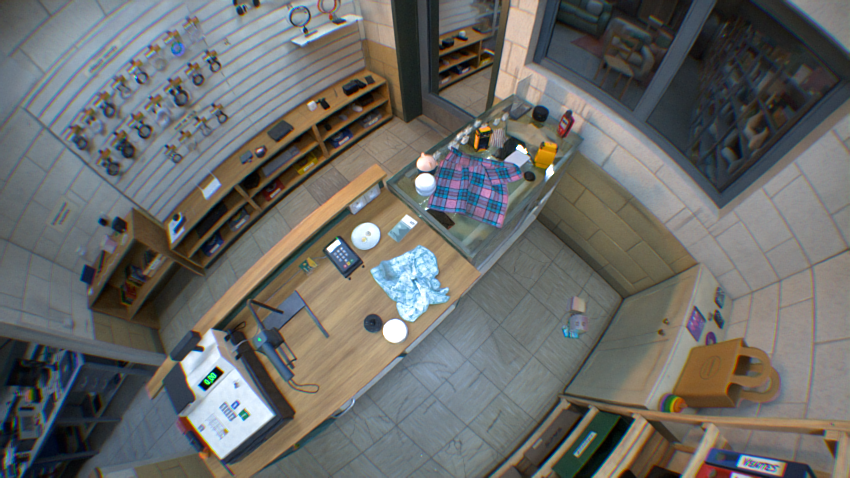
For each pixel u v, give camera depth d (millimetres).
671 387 768
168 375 631
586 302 1836
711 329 845
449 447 1459
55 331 531
